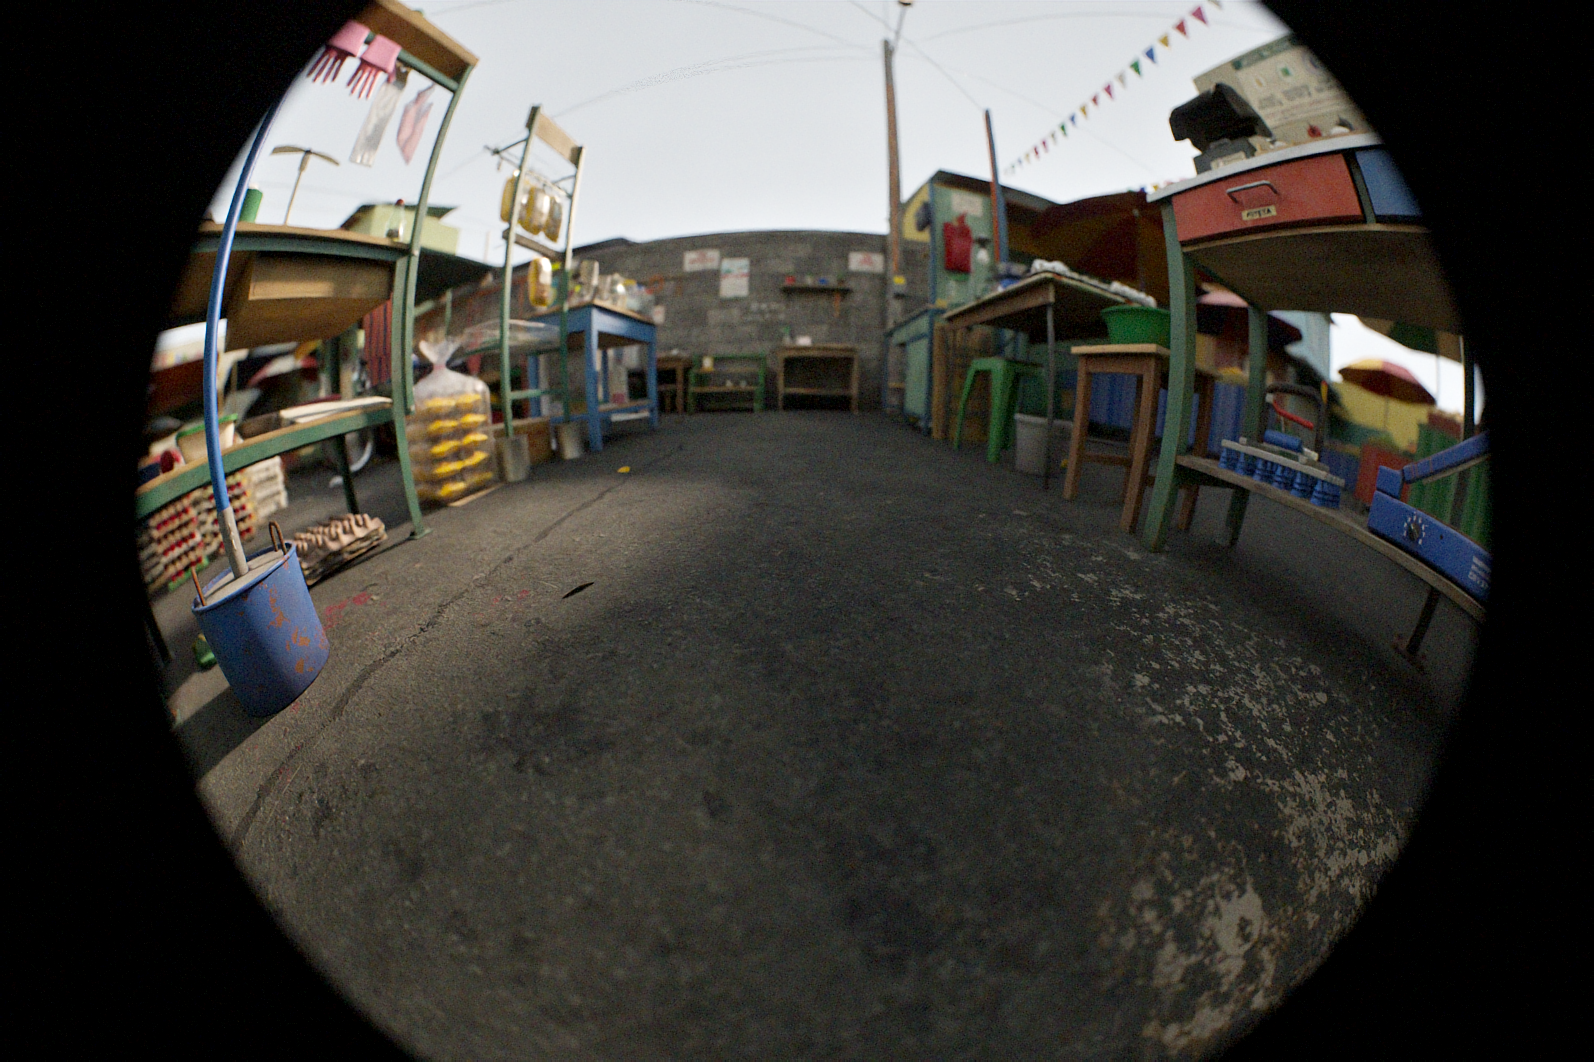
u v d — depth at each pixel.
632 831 0.190
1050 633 0.419
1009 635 0.423
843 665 0.385
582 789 0.213
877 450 1.679
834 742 0.288
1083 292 0.938
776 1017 0.078
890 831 0.206
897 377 3.994
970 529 0.770
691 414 3.660
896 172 3.181
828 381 4.237
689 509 0.860
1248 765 0.151
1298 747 0.126
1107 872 0.133
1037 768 0.240
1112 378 3.056
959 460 1.531
